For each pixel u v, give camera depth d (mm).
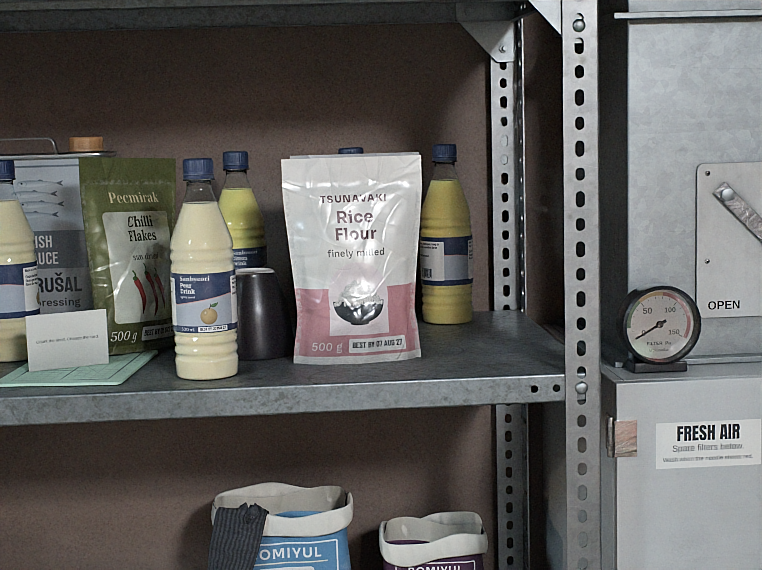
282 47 1703
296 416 1767
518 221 1733
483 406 1785
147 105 1700
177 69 1696
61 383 1319
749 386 1389
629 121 1446
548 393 1317
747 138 1458
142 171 1502
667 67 1441
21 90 1685
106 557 1773
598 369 1315
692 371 1430
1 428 1740
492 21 1689
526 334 1549
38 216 1553
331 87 1714
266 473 1774
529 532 1753
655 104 1445
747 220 1460
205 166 1318
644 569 1407
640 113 1446
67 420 1284
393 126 1726
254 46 1700
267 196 1726
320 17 1678
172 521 1774
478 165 1741
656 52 1438
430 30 1714
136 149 1706
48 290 1565
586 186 1290
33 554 1765
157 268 1492
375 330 1391
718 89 1448
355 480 1785
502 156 1722
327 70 1711
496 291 1743
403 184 1399
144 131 1704
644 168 1454
